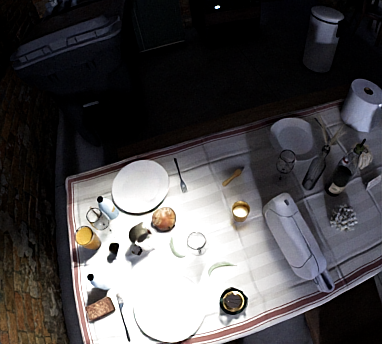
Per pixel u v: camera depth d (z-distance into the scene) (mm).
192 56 2934
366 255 899
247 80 2608
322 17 2043
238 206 1050
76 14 1563
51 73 1512
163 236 1058
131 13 2490
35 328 1226
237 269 954
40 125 2198
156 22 2673
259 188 1125
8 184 1494
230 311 870
